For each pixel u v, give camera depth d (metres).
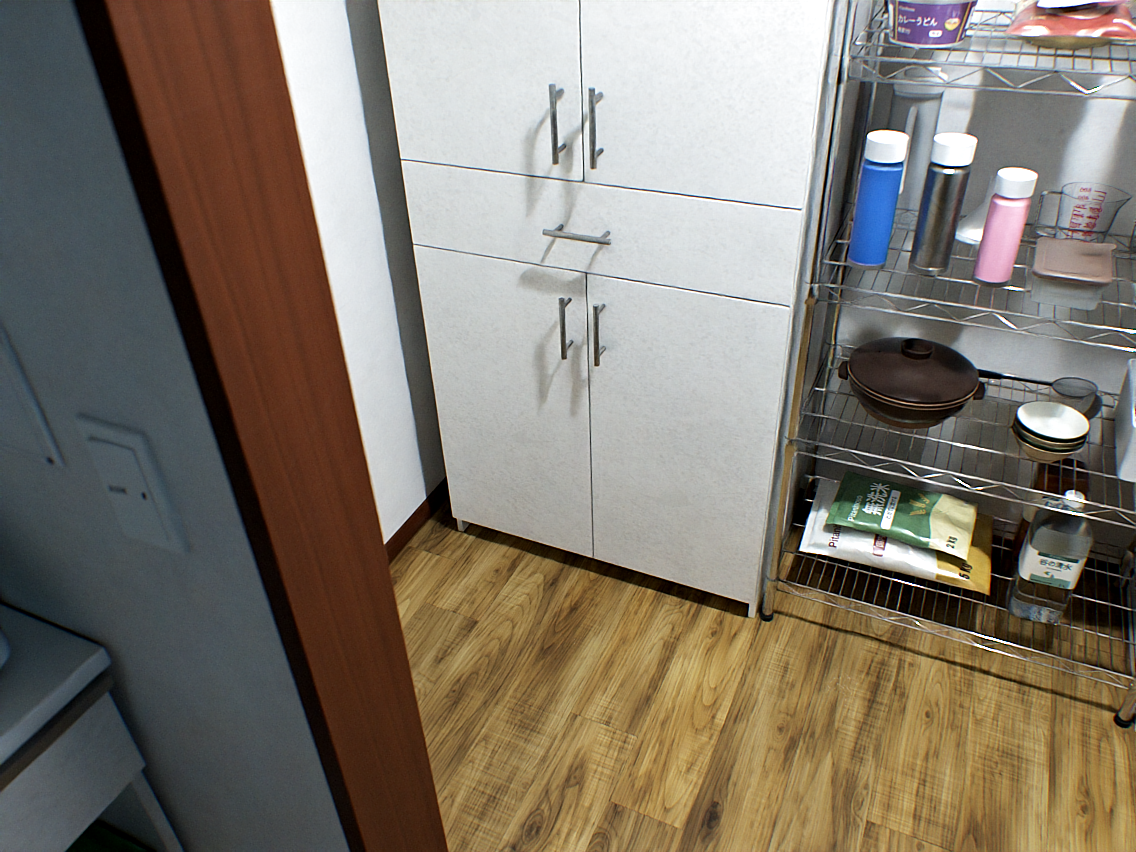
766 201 1.502
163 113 0.484
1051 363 1.906
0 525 0.848
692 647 2.013
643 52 1.454
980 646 1.862
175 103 0.490
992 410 2.019
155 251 0.526
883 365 1.763
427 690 1.942
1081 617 2.043
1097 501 2.031
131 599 0.814
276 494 0.641
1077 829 1.633
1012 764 1.745
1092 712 1.835
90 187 0.529
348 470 0.716
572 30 1.484
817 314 1.929
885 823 1.655
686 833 1.654
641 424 1.879
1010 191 1.439
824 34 1.333
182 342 0.573
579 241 1.700
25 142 0.531
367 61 1.780
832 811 1.679
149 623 0.826
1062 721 1.820
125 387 0.629
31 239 0.581
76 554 0.812
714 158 1.500
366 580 0.777
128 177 0.510
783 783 1.730
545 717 1.874
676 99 1.473
